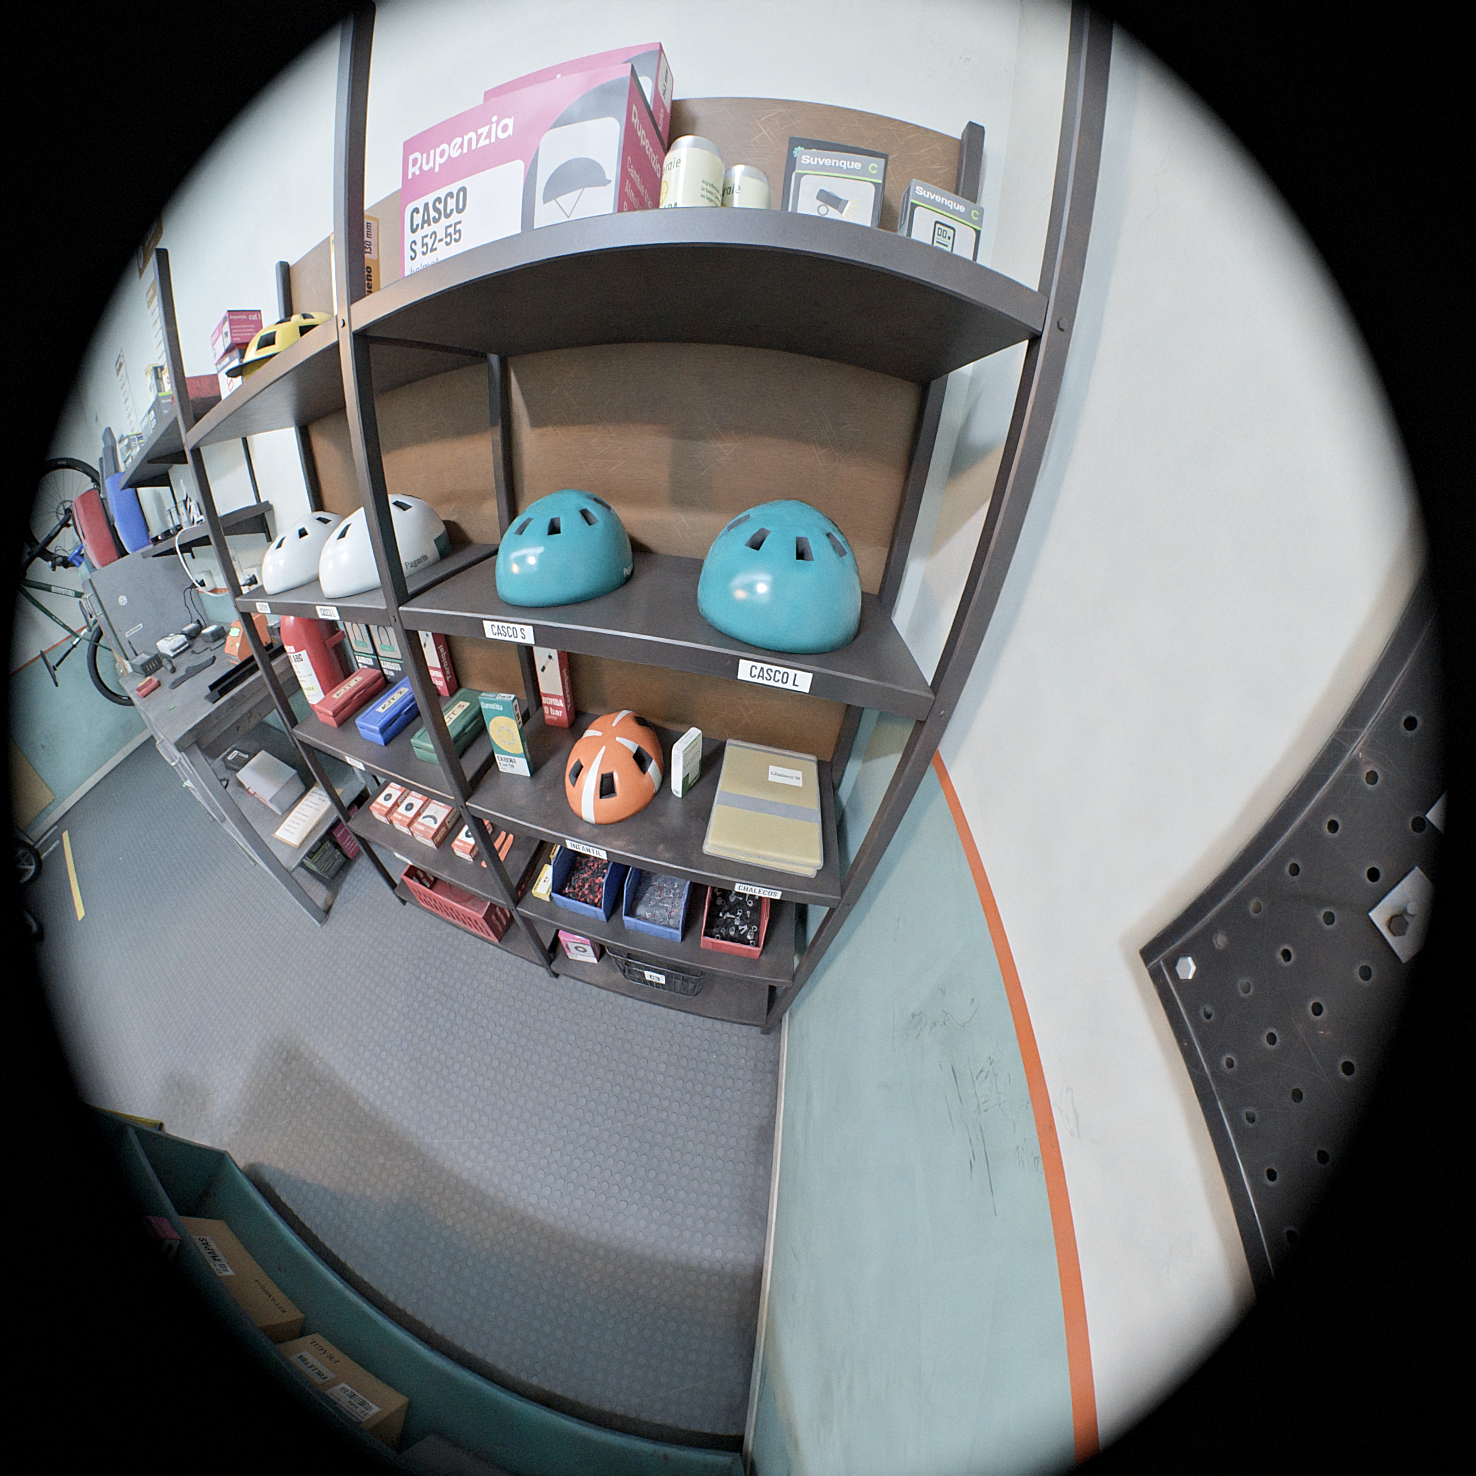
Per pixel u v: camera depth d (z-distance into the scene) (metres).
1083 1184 0.115
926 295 0.199
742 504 0.593
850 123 0.236
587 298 0.288
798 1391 0.236
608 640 0.400
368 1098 0.653
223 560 0.405
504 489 0.589
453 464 0.589
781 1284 0.466
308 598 0.440
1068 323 0.164
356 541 0.427
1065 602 0.260
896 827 0.484
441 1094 0.751
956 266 0.170
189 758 0.478
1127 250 0.114
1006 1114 0.207
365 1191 0.471
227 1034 0.530
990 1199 0.179
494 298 0.250
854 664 0.402
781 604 0.372
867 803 0.763
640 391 0.508
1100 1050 0.149
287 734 1.212
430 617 0.414
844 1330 0.243
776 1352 0.349
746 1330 0.454
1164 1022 0.112
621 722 0.694
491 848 0.729
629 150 0.183
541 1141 0.744
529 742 0.778
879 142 0.246
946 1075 0.303
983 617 0.318
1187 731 0.136
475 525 0.660
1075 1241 0.098
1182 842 0.131
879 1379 0.152
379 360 0.321
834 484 0.551
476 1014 0.961
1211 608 0.119
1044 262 0.154
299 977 0.802
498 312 0.286
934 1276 0.184
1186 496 0.128
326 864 1.097
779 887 0.597
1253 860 0.079
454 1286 0.396
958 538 0.476
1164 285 0.097
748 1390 0.339
